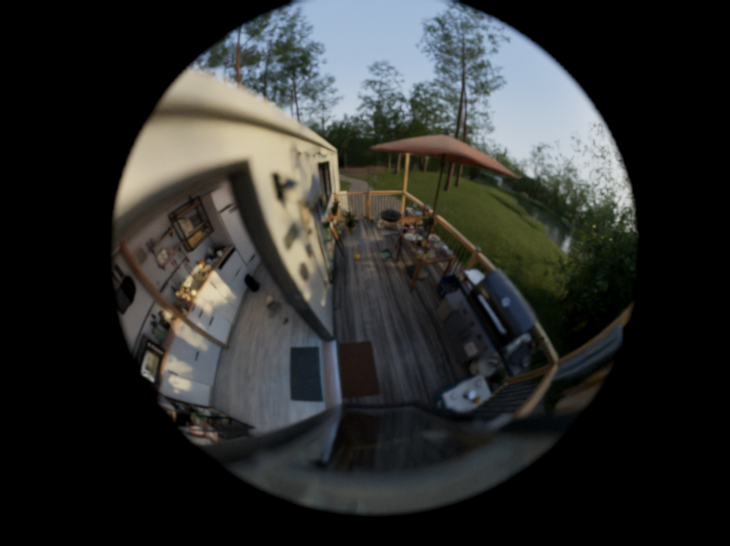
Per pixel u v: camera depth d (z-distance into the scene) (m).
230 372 0.885
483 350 0.899
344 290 2.345
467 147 0.990
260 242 0.591
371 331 1.786
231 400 0.563
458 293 1.744
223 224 1.575
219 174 0.235
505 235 4.358
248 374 0.987
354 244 3.417
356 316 1.968
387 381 1.241
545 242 4.878
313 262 1.417
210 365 0.728
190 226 0.985
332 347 1.566
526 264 2.829
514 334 0.674
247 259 2.243
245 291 2.051
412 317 1.952
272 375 1.101
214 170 0.208
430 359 1.429
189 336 0.599
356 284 2.457
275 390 0.951
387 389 1.159
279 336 1.573
